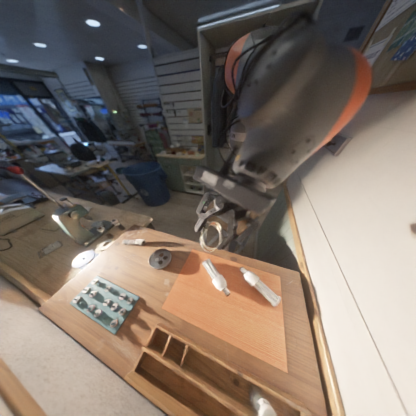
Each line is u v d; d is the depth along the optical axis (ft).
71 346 1.101
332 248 1.249
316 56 0.366
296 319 1.214
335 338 0.993
